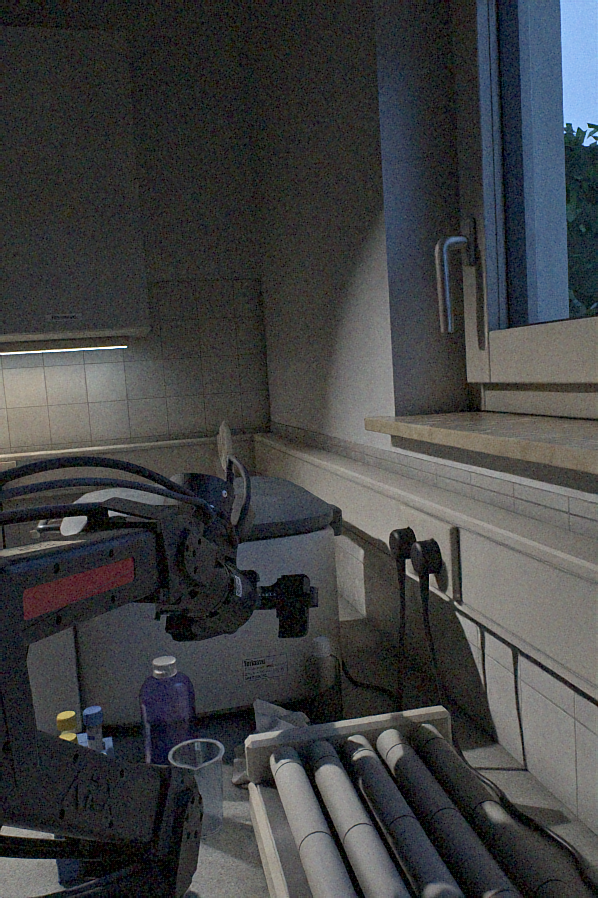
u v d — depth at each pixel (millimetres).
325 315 1464
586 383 839
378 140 1111
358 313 1269
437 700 1007
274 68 1691
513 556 701
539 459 684
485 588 762
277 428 1969
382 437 1207
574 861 671
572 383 865
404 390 1144
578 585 602
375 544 1092
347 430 1389
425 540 855
